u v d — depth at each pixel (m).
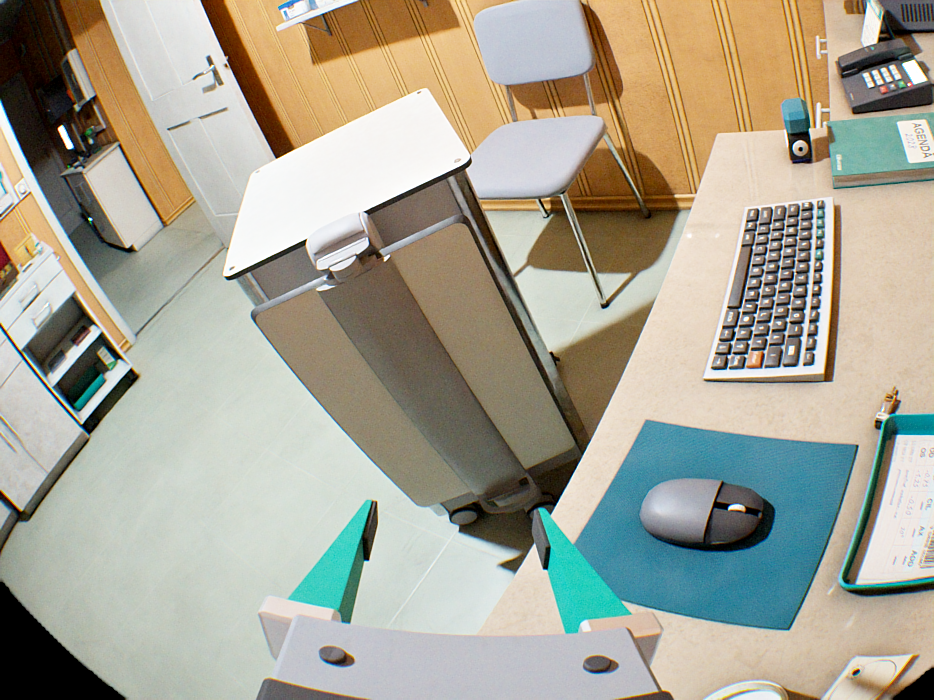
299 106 2.753
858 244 0.593
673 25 1.682
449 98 2.271
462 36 2.071
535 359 0.927
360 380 0.844
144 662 0.739
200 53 2.317
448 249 0.801
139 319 2.769
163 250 3.561
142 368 2.297
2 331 1.539
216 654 0.860
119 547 1.251
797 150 0.757
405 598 1.044
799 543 0.330
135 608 0.981
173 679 0.707
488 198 1.705
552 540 0.169
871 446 0.376
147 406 2.008
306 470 1.514
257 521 1.351
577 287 1.890
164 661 0.778
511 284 0.968
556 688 0.073
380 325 0.797
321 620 0.090
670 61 1.757
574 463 1.297
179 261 3.275
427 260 0.799
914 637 0.171
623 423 0.526
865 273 0.552
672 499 0.391
